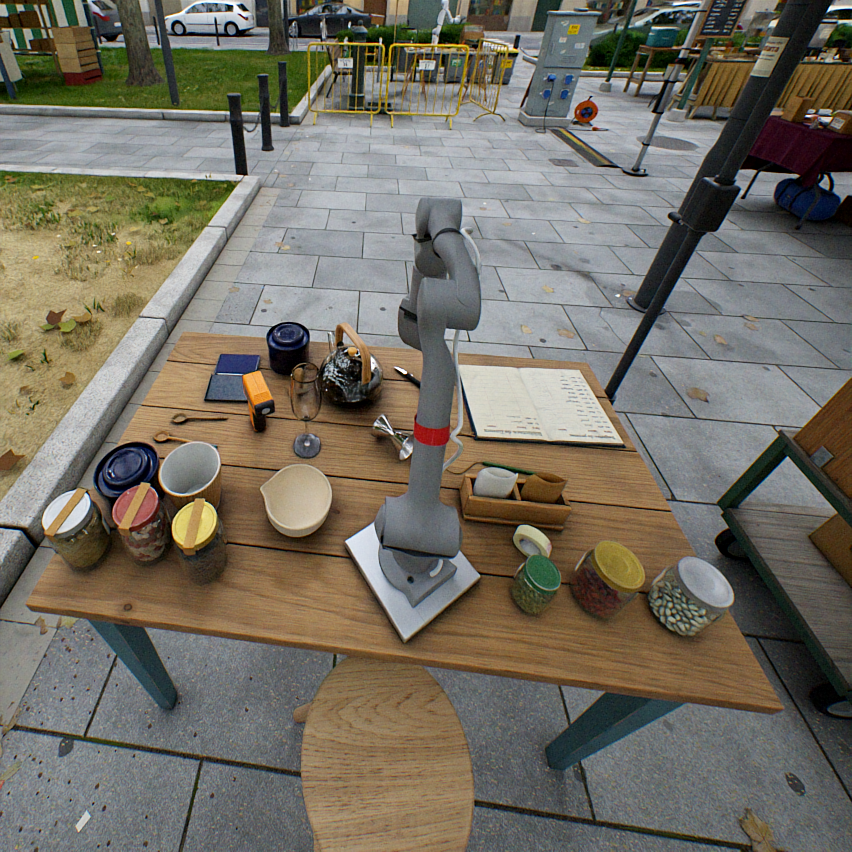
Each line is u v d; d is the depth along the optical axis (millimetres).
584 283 2758
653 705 705
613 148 5239
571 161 4802
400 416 961
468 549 731
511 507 743
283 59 11226
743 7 5621
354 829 670
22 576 1348
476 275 554
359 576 695
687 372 2108
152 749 1044
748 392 2004
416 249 774
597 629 639
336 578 693
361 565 694
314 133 5705
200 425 937
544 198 3920
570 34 5494
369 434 921
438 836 664
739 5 5619
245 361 1084
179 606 660
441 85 8861
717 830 948
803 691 1139
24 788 990
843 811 971
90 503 667
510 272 2862
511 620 648
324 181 4235
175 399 996
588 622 646
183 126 5956
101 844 926
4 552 1299
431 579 654
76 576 692
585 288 2710
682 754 1043
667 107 7009
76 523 641
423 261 760
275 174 4390
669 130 5980
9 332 2013
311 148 5144
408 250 3099
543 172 4502
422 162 4744
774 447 1185
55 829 942
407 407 982
